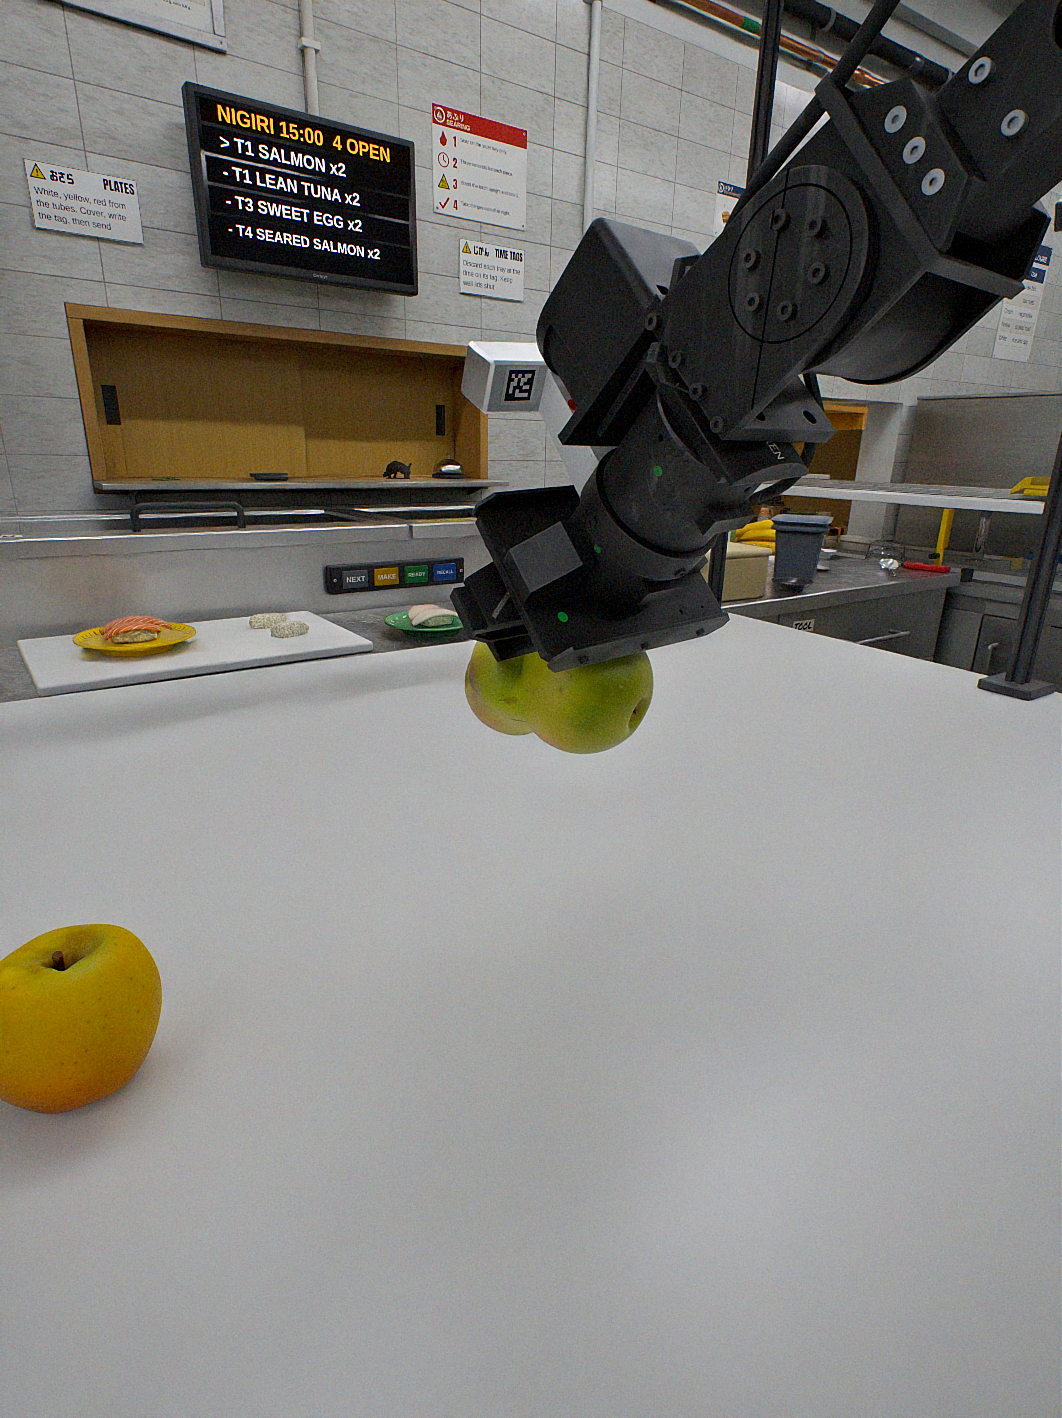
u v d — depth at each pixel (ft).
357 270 5.323
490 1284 0.883
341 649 3.702
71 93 4.439
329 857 1.756
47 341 4.663
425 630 3.974
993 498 6.941
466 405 6.525
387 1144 1.051
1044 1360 0.830
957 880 1.729
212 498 5.403
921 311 0.829
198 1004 1.299
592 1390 0.790
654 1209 0.972
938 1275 0.908
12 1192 0.979
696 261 0.879
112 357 5.149
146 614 4.058
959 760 2.397
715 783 2.189
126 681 3.187
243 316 5.215
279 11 4.892
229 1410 0.769
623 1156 1.042
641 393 1.061
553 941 1.480
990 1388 0.804
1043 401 8.560
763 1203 0.984
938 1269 0.914
